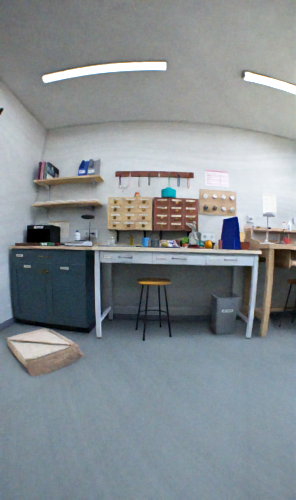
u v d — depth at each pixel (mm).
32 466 436
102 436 680
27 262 1803
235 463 521
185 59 1251
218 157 2282
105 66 1284
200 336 1889
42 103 1703
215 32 931
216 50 1110
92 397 954
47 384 996
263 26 781
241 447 601
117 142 2276
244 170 2286
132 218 2116
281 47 920
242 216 2306
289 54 961
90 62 1248
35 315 1802
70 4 651
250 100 1683
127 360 1416
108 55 1193
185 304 2342
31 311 1809
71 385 1034
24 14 622
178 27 921
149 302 2341
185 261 1746
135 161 2285
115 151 2281
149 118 2216
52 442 586
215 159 2283
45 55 1062
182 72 1415
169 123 2267
